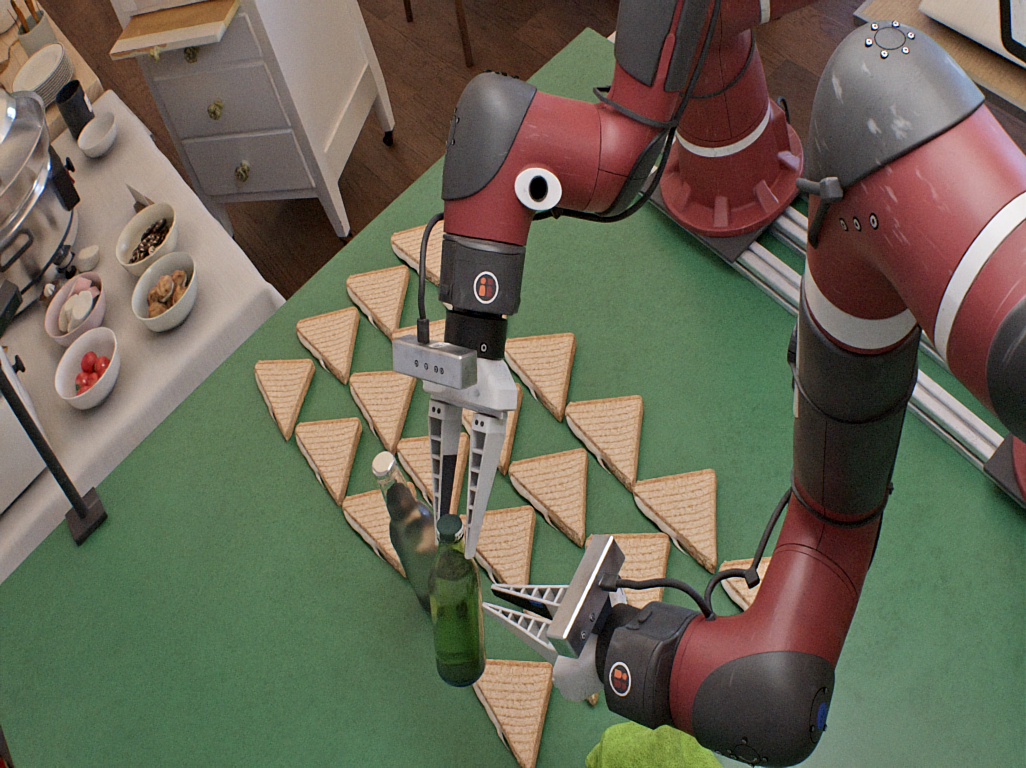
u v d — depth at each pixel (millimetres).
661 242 1692
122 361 2108
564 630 1025
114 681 1563
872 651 1253
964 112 642
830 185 690
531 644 1133
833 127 688
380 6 3991
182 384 2056
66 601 1675
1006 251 603
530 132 1128
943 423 1348
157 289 2077
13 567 1954
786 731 934
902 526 1324
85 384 2061
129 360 2102
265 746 1432
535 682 1346
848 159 679
